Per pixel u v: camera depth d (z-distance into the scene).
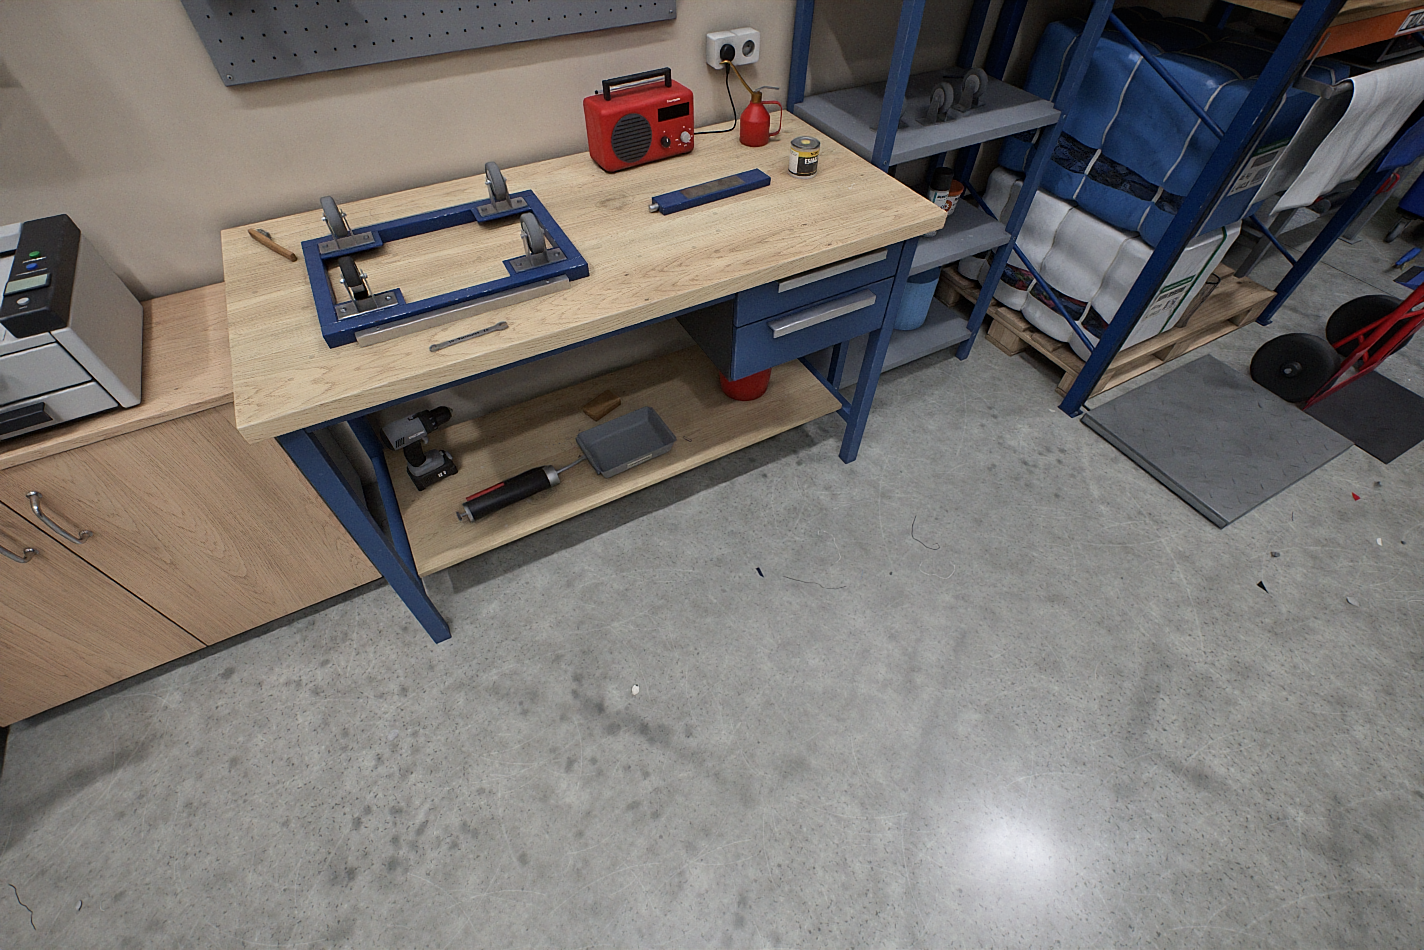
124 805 1.448
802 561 1.890
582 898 1.341
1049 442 2.216
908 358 2.301
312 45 1.236
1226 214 1.925
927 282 2.244
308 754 1.524
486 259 1.302
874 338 1.746
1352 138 1.590
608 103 1.460
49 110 1.135
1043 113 1.778
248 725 1.567
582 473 1.822
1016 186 2.250
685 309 1.318
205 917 1.312
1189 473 2.061
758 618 1.768
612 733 1.563
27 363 1.043
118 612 1.432
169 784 1.478
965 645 1.720
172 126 1.232
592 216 1.420
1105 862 1.390
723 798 1.469
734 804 1.461
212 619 1.579
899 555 1.907
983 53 2.061
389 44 1.293
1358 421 2.287
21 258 1.098
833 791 1.481
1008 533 1.962
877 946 1.291
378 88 1.350
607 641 1.720
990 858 1.394
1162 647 1.720
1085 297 2.175
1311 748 1.550
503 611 1.776
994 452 2.183
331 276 1.258
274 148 1.334
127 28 1.113
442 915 1.319
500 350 1.120
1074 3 2.099
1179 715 1.601
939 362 2.492
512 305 1.199
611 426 1.903
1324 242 2.393
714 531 1.959
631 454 1.866
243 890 1.344
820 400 2.028
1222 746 1.552
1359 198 2.262
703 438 1.915
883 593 1.822
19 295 1.027
